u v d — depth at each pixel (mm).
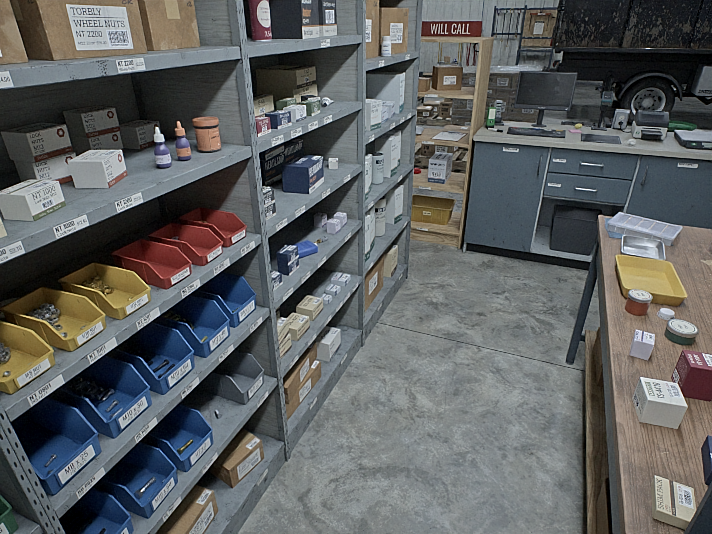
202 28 1350
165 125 1561
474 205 3771
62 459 1146
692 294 1687
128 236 1591
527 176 3511
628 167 3222
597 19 7971
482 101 3749
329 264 2705
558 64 9469
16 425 1225
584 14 8011
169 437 1634
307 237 2294
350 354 2725
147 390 1274
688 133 3279
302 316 2177
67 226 937
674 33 7656
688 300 1652
